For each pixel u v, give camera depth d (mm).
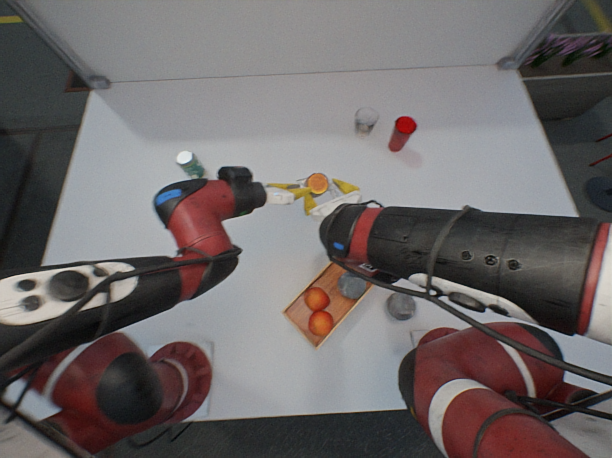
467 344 436
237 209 501
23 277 226
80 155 1000
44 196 1958
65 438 368
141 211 922
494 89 1084
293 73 1122
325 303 753
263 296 822
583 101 1934
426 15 924
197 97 1087
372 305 810
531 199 921
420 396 373
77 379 403
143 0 837
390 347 771
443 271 235
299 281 836
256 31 947
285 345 776
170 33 938
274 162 981
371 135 1016
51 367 406
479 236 216
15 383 751
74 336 244
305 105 1067
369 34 978
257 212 916
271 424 1476
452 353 427
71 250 878
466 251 219
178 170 974
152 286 299
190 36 952
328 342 777
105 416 416
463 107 1055
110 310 264
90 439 400
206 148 1004
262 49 1013
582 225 180
